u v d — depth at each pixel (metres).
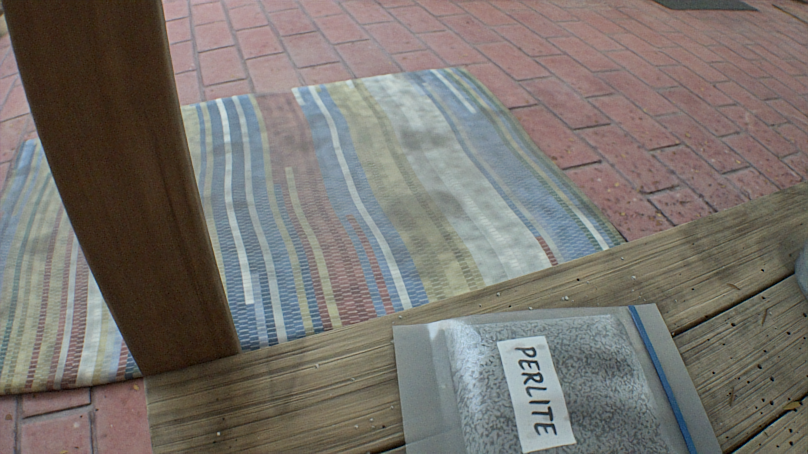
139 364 0.328
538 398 0.295
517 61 1.269
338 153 0.943
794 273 0.421
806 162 1.013
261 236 0.783
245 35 1.376
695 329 0.371
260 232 0.789
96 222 0.257
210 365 0.342
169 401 0.319
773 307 0.385
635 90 1.194
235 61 1.248
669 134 1.050
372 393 0.333
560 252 0.767
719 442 0.300
